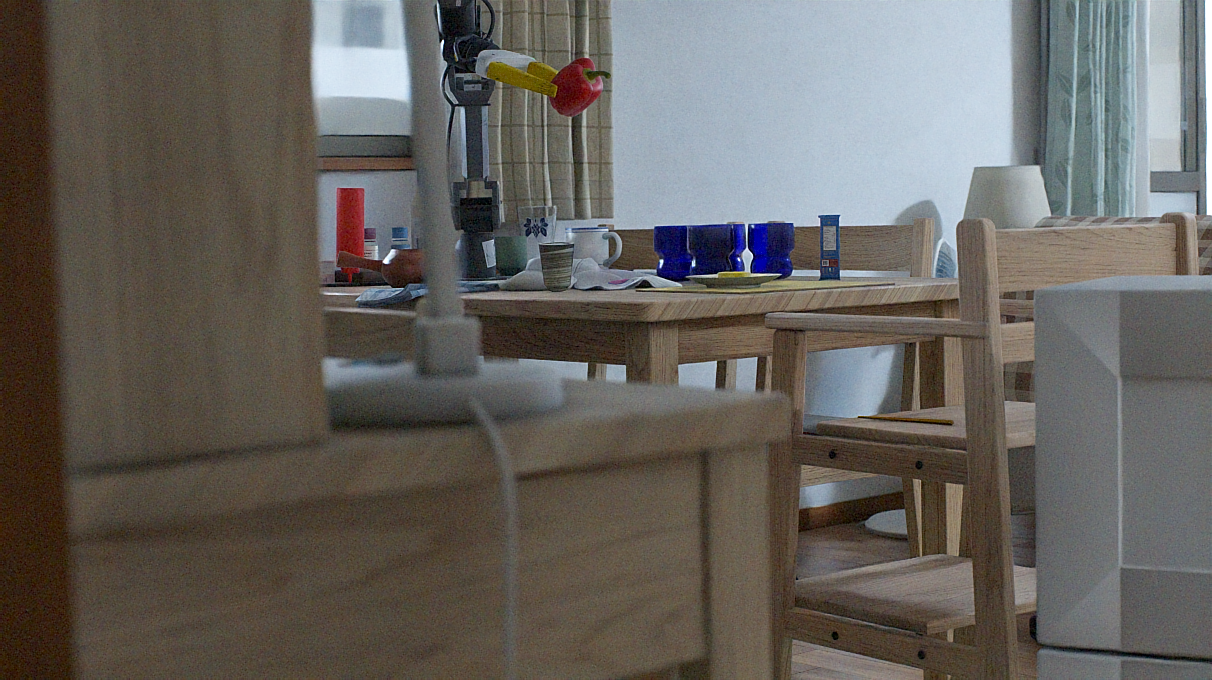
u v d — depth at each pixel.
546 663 1.018
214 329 0.873
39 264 0.632
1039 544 2.027
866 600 2.777
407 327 1.568
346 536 0.933
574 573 1.029
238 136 0.878
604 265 3.763
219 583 0.889
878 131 5.237
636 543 1.057
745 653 1.107
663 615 1.072
